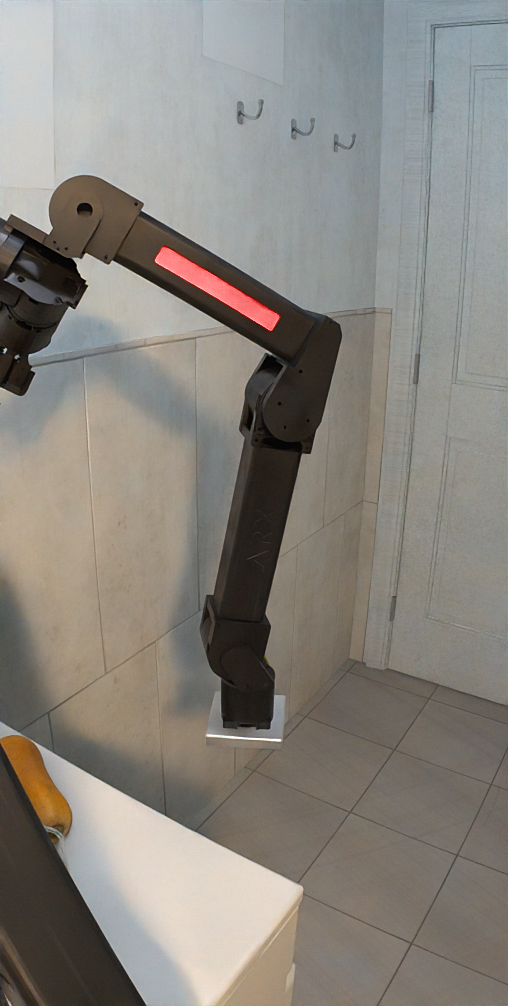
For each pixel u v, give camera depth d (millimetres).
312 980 1290
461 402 1960
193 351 1330
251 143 1336
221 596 710
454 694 2247
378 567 2266
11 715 1119
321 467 1922
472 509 2044
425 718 2130
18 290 549
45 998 281
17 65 843
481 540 2056
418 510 2143
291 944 595
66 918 304
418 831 1685
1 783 314
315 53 1454
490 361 1877
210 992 479
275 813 1756
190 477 1413
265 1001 577
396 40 1704
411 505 2151
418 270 1897
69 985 290
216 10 1142
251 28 1241
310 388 619
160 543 1375
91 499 1183
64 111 935
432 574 2184
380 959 1333
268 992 577
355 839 1666
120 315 1147
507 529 1999
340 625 2313
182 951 514
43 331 609
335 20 1493
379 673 2370
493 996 1228
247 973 517
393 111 1784
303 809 1769
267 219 1447
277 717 788
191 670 1575
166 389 1287
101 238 548
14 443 1012
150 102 1074
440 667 2266
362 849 1634
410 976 1289
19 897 296
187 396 1346
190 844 626
